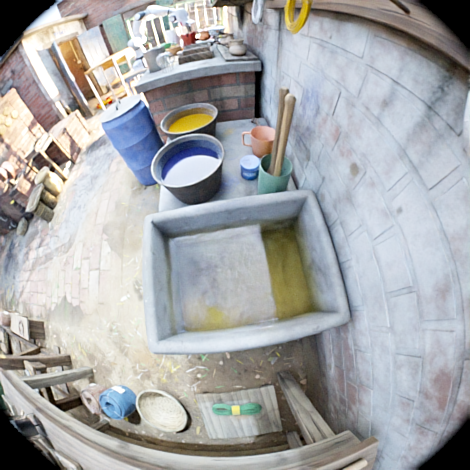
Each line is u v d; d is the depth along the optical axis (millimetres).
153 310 441
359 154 311
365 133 268
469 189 86
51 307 997
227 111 937
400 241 242
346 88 262
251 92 828
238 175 763
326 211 519
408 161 188
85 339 916
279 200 552
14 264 1166
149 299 446
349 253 421
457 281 114
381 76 161
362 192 332
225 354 915
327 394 531
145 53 554
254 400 734
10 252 1246
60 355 743
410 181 195
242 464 177
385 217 273
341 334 472
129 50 1564
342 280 445
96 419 607
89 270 1140
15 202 1076
